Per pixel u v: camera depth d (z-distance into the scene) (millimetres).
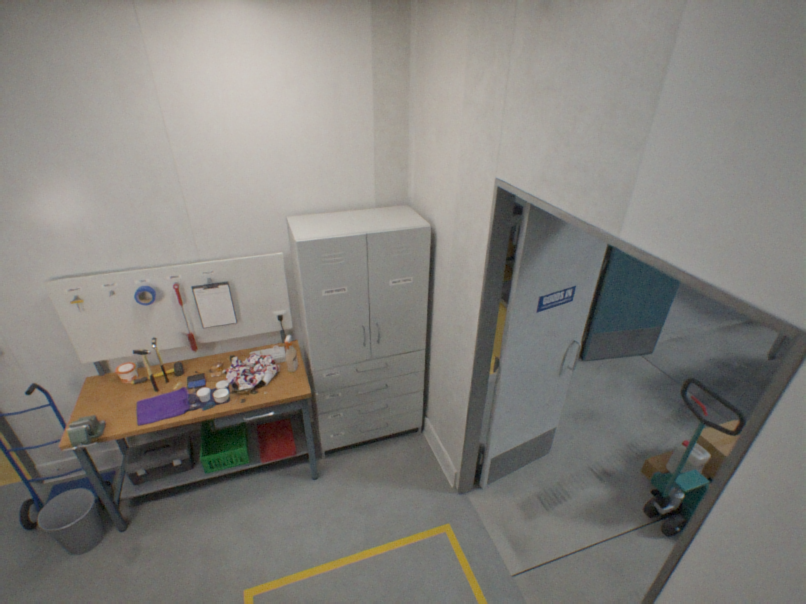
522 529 3050
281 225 2956
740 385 4378
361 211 2992
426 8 2450
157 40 2263
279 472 3426
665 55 1179
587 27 1411
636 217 1357
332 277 2734
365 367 3187
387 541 2964
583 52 1444
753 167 1023
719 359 4738
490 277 2331
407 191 3132
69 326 2755
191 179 2638
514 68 1801
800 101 918
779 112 956
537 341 2746
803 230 951
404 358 3268
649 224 1317
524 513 3154
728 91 1046
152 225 2694
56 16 2097
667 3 1150
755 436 1127
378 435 3596
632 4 1246
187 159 2578
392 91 2762
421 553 2897
